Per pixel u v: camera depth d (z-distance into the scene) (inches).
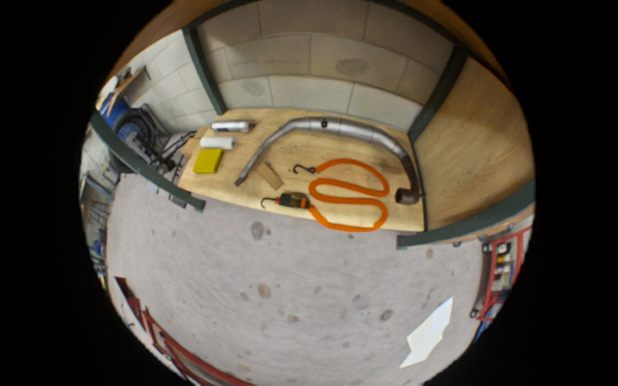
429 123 19.03
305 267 22.33
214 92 21.75
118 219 21.15
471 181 9.71
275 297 19.81
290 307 19.05
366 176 20.68
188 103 25.76
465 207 10.42
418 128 21.25
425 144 20.91
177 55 11.62
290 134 24.03
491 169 6.08
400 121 24.16
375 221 17.86
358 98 22.52
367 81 18.76
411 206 18.60
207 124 34.11
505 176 3.75
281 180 20.34
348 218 18.11
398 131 25.32
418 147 23.39
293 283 21.07
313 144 23.07
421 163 22.30
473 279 15.12
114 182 25.79
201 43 11.51
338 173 20.84
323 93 23.21
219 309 17.45
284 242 24.14
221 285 19.91
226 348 12.57
